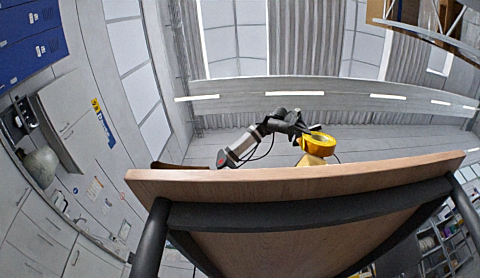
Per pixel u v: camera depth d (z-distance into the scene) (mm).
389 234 431
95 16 1638
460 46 761
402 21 1759
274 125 775
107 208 2079
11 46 411
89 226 1657
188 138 5870
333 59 4918
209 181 249
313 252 451
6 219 381
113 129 2373
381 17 2071
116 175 2390
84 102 1490
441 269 1752
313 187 253
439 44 1118
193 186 255
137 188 268
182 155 5288
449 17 839
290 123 729
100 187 2004
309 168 255
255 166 4953
